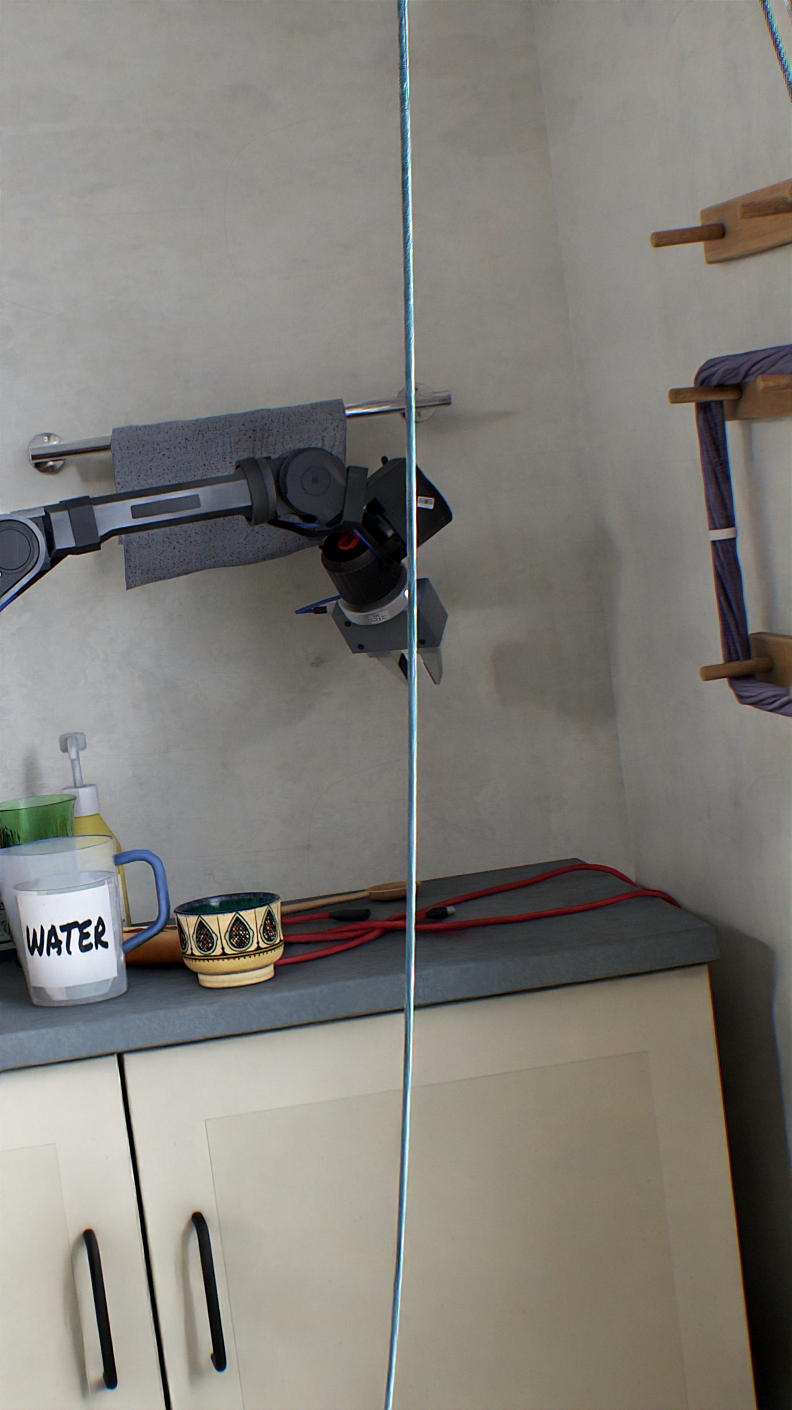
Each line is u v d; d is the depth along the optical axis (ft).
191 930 7.334
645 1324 7.440
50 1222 7.261
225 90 8.447
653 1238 7.418
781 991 7.455
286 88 8.463
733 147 6.845
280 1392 7.364
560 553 8.682
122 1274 7.295
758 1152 7.883
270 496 7.725
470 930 7.696
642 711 8.433
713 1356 7.468
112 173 8.440
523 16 8.508
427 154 8.522
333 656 8.647
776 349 6.365
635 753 8.583
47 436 8.478
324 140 8.489
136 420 8.520
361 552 7.777
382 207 8.525
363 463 8.597
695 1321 7.454
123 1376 7.322
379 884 8.732
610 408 8.297
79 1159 7.254
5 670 8.557
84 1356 7.305
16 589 7.583
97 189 8.440
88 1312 7.296
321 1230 7.331
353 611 7.919
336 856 8.710
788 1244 7.720
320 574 8.618
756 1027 7.730
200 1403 7.349
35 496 8.514
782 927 7.366
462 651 8.683
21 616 8.546
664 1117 7.389
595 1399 7.447
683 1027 7.370
